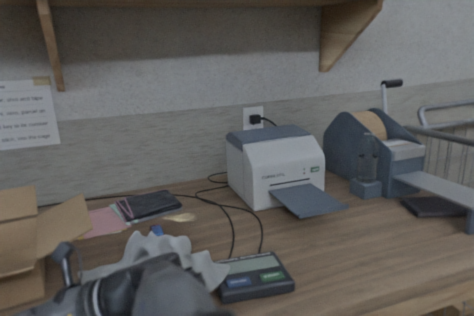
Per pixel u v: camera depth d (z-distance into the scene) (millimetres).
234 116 1246
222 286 663
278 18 1214
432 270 733
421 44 1449
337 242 834
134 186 1184
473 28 1518
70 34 1014
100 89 1074
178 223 941
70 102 1056
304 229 892
